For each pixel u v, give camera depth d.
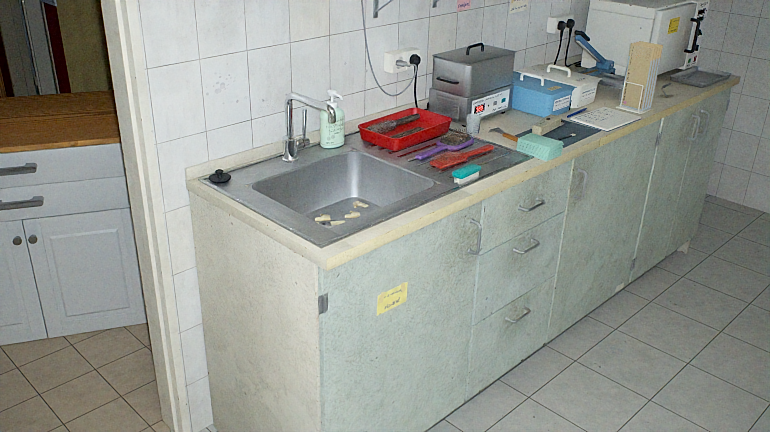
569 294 2.636
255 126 2.096
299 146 2.106
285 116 2.055
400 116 2.397
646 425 2.410
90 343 2.751
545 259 2.408
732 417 2.453
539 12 2.916
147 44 1.778
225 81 1.973
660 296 3.132
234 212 1.840
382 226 1.752
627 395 2.544
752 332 2.904
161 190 1.944
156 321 2.127
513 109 2.602
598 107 2.643
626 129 2.459
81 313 2.770
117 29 1.742
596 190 2.509
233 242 1.891
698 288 3.198
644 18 2.854
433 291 1.994
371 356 1.889
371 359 1.893
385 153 2.179
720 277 3.287
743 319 2.986
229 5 1.904
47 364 2.634
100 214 2.628
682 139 2.912
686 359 2.736
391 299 1.866
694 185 3.189
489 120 2.486
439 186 1.967
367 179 2.208
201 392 2.293
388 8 2.315
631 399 2.525
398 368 1.998
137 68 1.770
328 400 1.820
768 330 2.918
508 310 2.342
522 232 2.251
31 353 2.689
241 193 1.900
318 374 1.789
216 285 2.039
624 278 2.966
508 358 2.457
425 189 1.947
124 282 2.773
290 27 2.067
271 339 1.900
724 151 3.979
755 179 3.904
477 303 2.186
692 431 2.388
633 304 3.071
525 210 2.157
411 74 2.497
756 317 3.001
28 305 2.690
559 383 2.595
